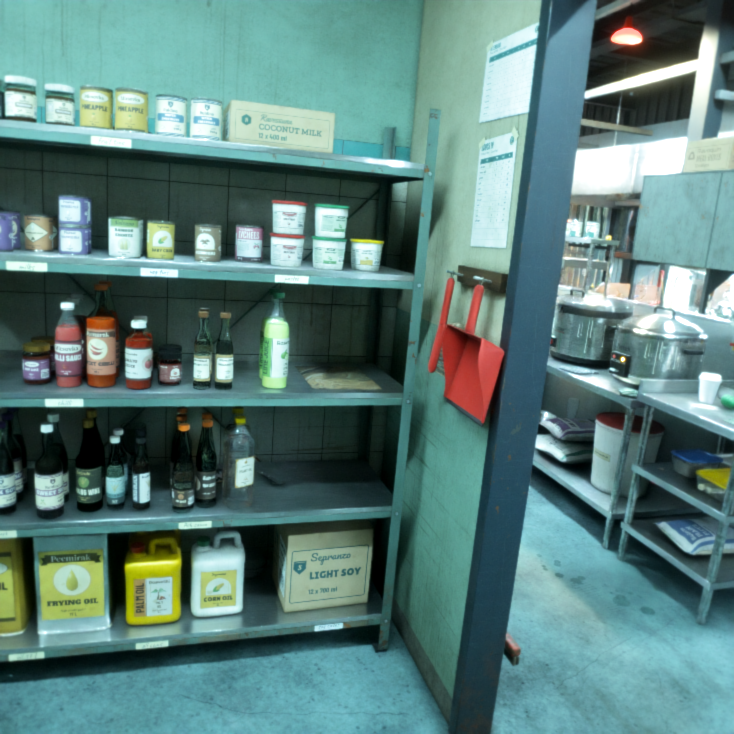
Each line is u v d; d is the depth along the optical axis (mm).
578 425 3789
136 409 2271
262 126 1755
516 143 1600
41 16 1909
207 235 1805
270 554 2555
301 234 1922
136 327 1809
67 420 2212
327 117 1803
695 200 3542
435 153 1891
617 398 3047
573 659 2298
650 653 2360
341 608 2239
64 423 2211
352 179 2271
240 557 2112
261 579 2379
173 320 2236
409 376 2037
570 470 3664
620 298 4115
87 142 1627
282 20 2106
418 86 2262
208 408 2345
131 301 2181
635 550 3171
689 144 3740
